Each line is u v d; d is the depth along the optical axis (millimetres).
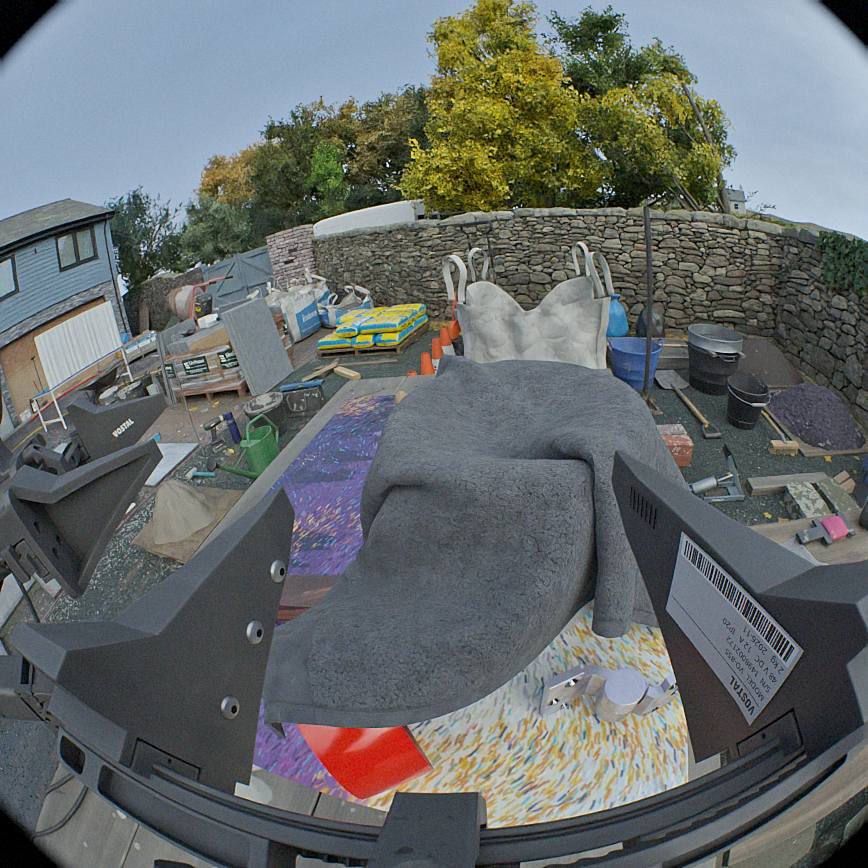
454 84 8486
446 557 230
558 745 220
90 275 8621
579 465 207
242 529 83
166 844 110
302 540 473
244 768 60
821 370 2239
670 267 3407
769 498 1446
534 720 245
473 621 189
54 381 4089
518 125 8203
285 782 205
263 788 196
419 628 193
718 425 2078
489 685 185
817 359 2285
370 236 5771
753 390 2015
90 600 1387
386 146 20697
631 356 2511
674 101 7560
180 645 56
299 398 2977
